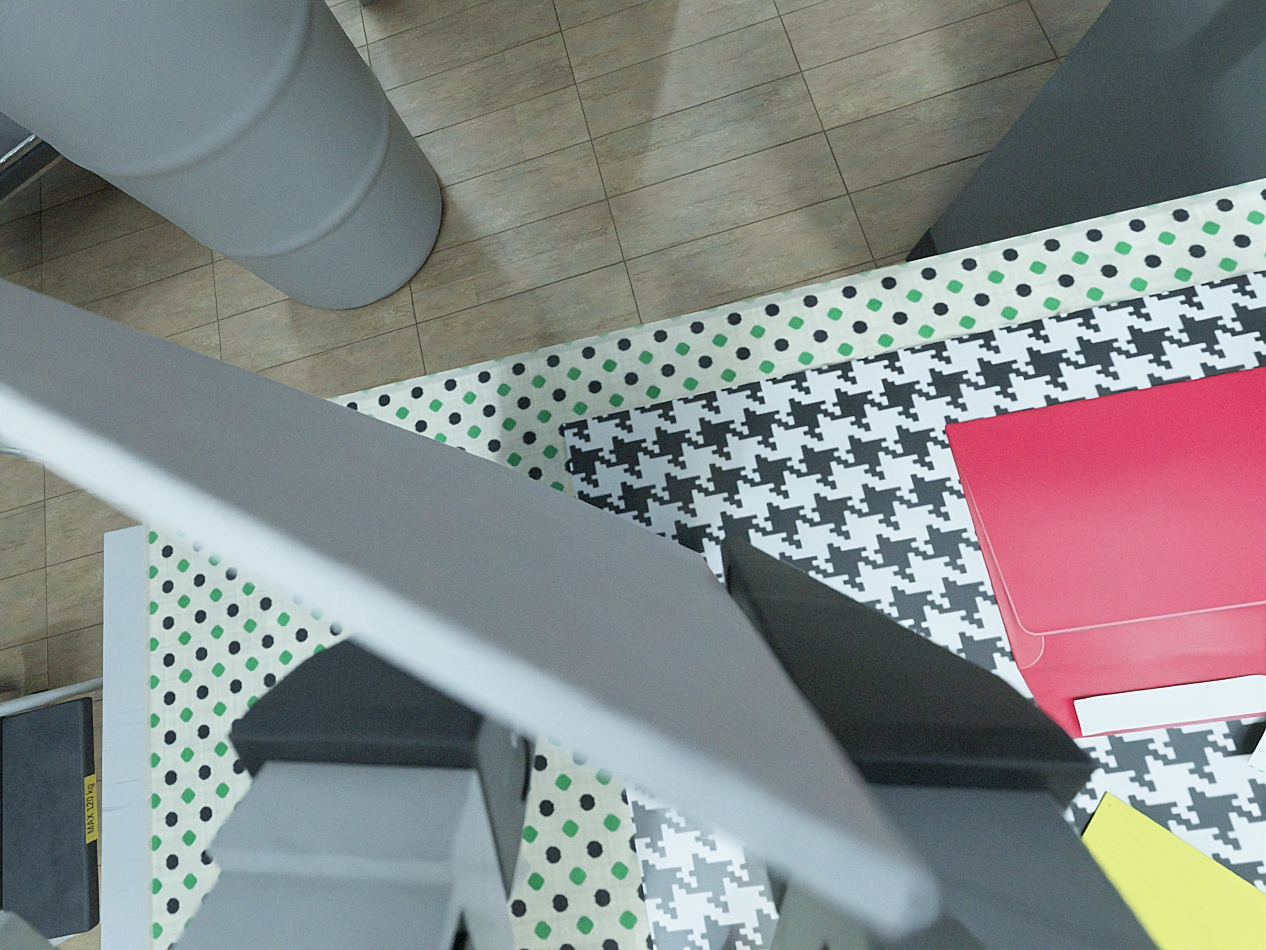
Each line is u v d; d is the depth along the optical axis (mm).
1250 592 206
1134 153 549
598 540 76
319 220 874
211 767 256
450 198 1175
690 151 1113
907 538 228
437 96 1229
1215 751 200
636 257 1089
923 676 57
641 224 1099
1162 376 226
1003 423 230
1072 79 594
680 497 245
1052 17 1055
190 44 604
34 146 988
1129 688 206
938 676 57
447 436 270
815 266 1031
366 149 869
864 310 252
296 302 1182
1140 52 518
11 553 1168
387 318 1143
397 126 959
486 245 1141
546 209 1136
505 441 265
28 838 787
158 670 269
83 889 762
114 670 275
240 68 654
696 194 1094
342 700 53
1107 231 243
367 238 964
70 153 691
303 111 746
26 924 52
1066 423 226
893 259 1013
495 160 1176
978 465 228
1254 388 219
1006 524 222
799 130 1087
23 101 598
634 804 225
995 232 769
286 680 56
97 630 1106
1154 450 219
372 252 995
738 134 1105
